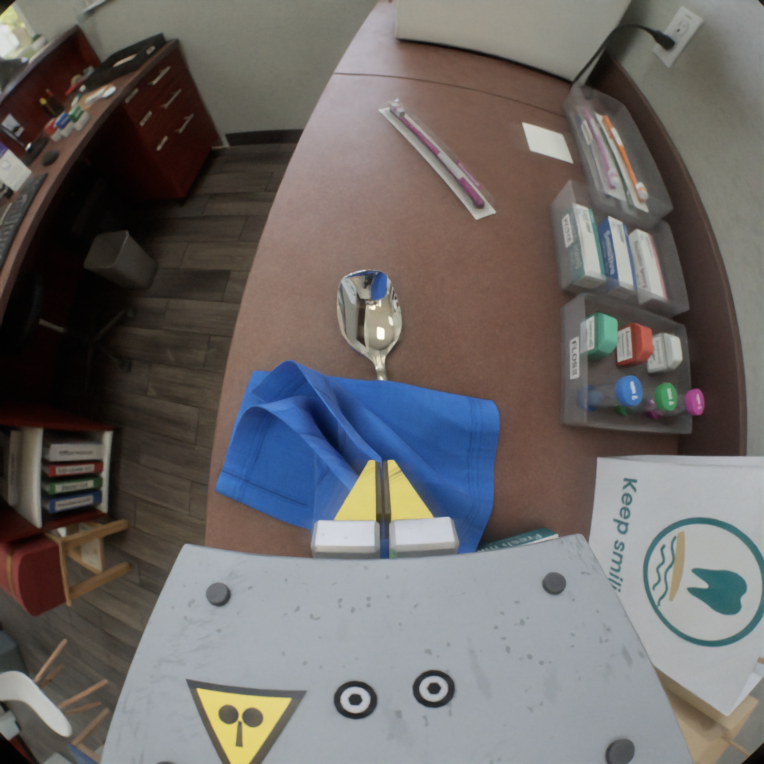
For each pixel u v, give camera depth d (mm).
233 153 1358
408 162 305
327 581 63
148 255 1133
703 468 134
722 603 83
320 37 768
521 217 298
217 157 1352
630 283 261
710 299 225
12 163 398
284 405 194
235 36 709
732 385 193
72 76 524
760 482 87
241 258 1238
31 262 765
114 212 1047
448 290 277
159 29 562
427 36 349
